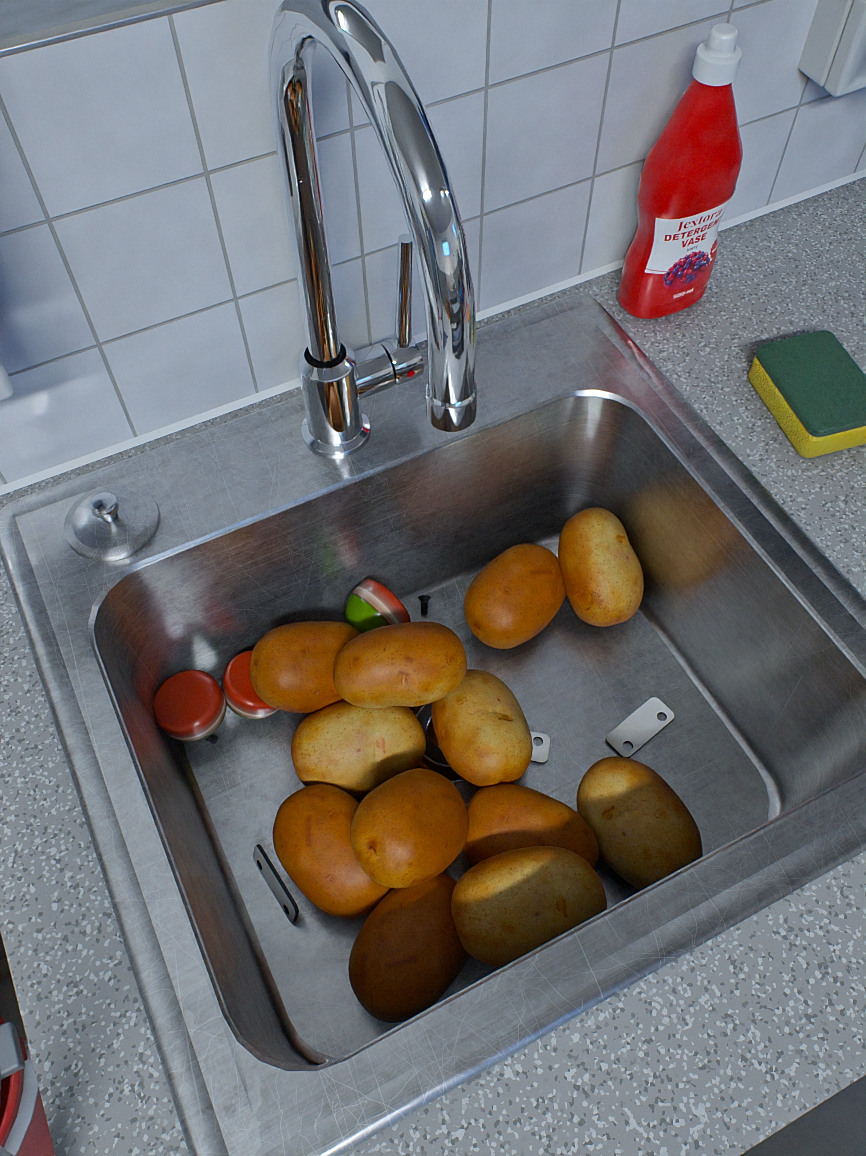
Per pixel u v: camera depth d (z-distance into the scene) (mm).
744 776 776
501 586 807
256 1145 493
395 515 782
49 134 550
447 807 675
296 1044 673
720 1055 514
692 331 813
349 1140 492
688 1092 505
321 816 696
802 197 905
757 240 876
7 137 541
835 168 900
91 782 598
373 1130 495
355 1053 516
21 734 621
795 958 540
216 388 751
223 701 768
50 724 624
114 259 628
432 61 626
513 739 724
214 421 765
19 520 711
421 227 405
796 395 728
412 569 847
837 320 818
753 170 849
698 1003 528
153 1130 499
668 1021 524
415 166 396
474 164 703
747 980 534
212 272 669
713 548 738
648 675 827
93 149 568
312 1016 684
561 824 693
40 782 603
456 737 730
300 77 502
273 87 512
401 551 821
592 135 734
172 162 596
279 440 750
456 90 650
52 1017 529
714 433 747
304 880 689
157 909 557
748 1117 499
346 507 747
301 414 765
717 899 555
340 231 693
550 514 884
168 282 659
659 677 826
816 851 569
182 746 796
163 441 755
